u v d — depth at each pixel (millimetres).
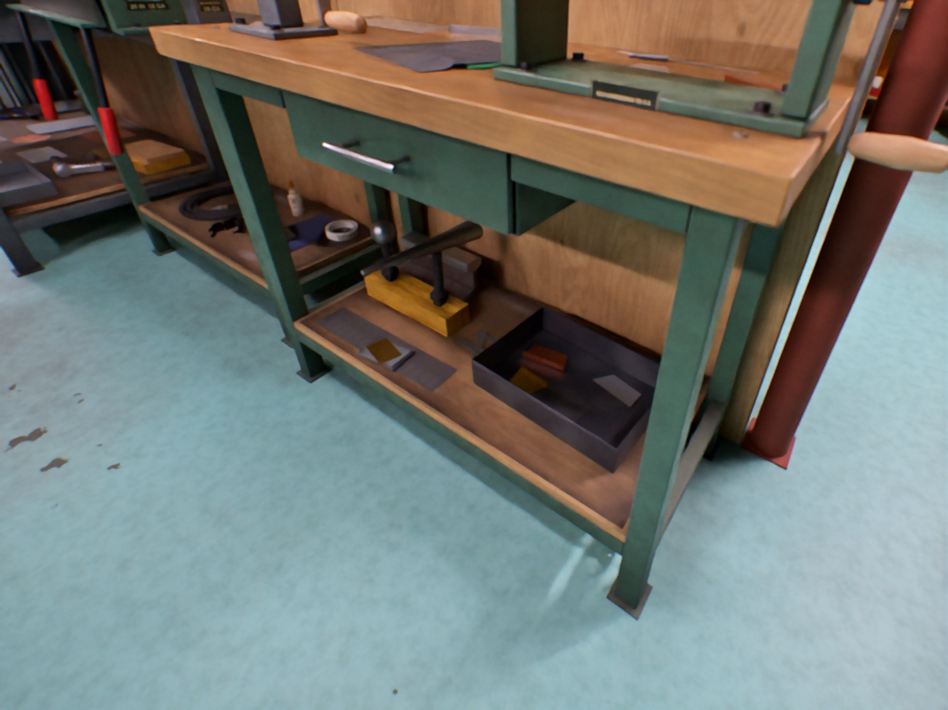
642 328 1180
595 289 1211
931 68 689
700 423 1007
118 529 944
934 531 1019
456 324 1184
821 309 928
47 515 960
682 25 833
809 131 478
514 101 524
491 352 1062
